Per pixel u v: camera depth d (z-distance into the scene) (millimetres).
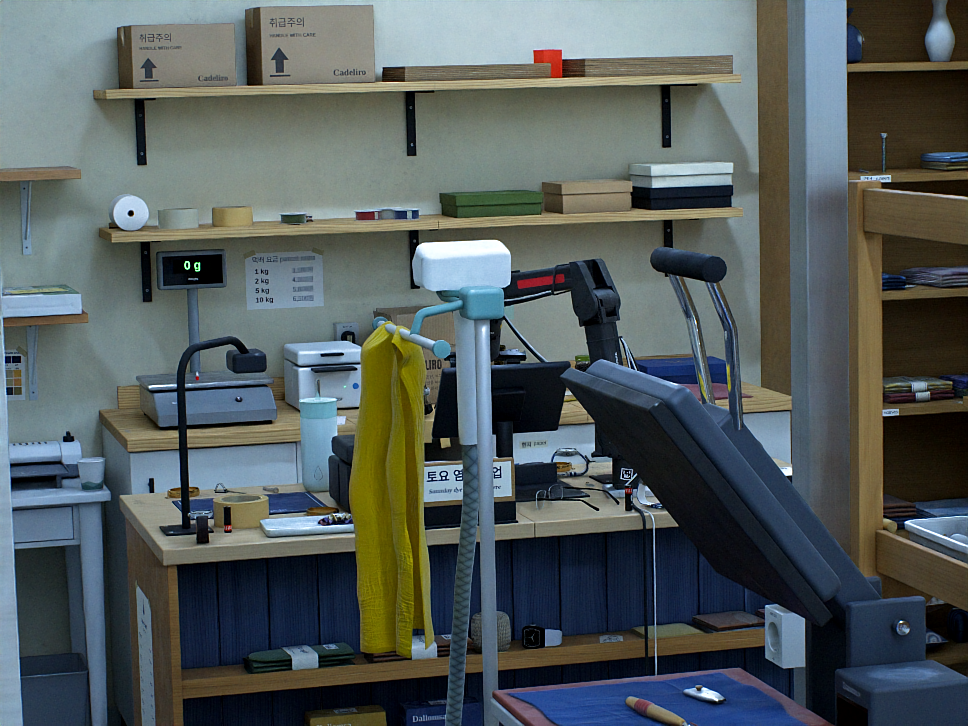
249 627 4648
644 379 2721
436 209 6681
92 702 6097
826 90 3193
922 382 6834
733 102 6878
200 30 6208
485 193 6525
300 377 6320
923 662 2796
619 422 2788
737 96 6879
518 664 4639
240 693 4501
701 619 4826
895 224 3057
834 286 3226
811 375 3230
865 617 2794
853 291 3172
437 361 6422
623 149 6806
